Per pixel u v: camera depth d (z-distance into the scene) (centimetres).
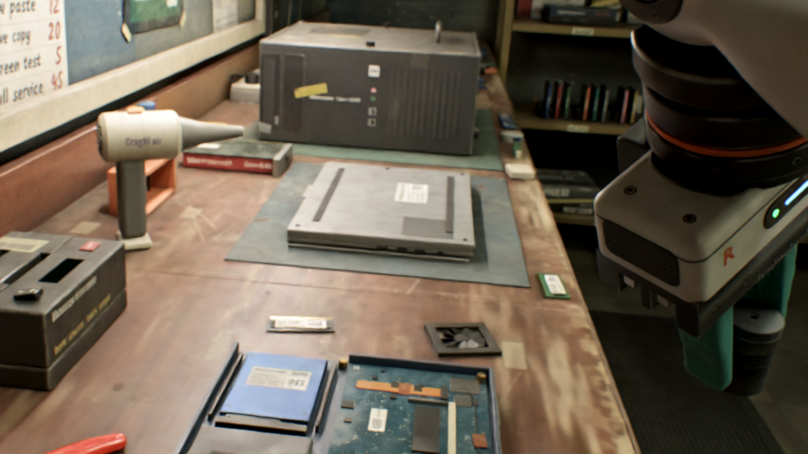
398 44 153.8
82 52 116.9
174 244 99.8
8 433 61.0
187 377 70.0
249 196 119.7
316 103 148.2
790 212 29.5
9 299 66.4
